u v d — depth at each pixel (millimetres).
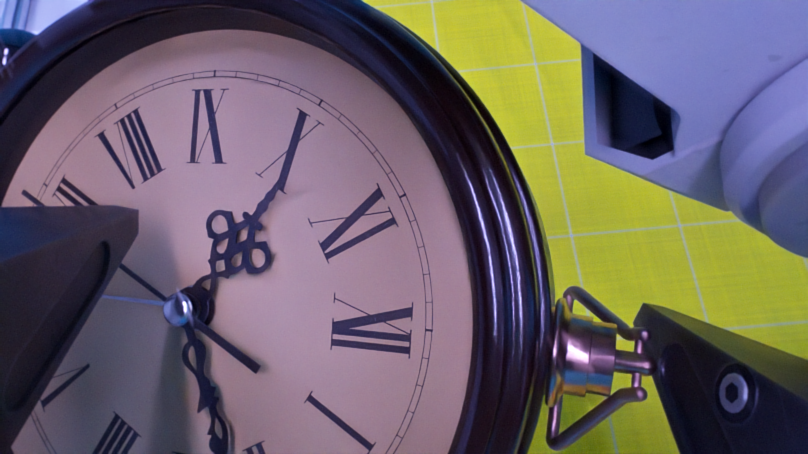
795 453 74
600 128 97
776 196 66
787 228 72
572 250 316
